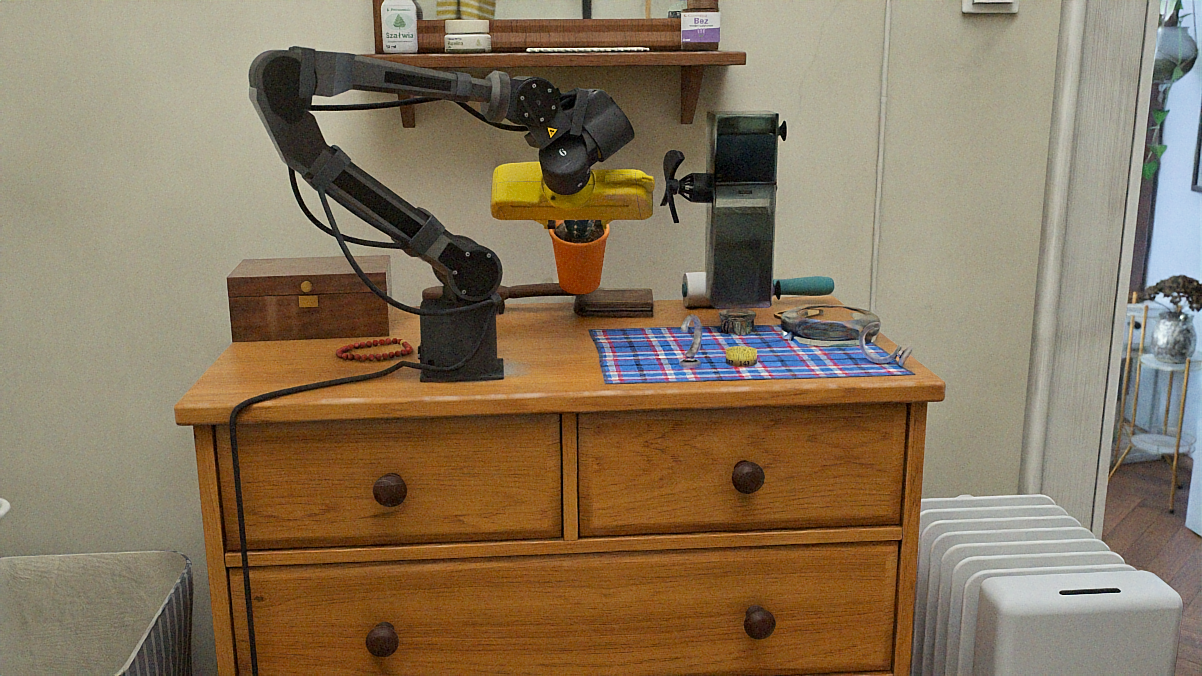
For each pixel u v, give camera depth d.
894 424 1.320
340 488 1.286
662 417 1.296
